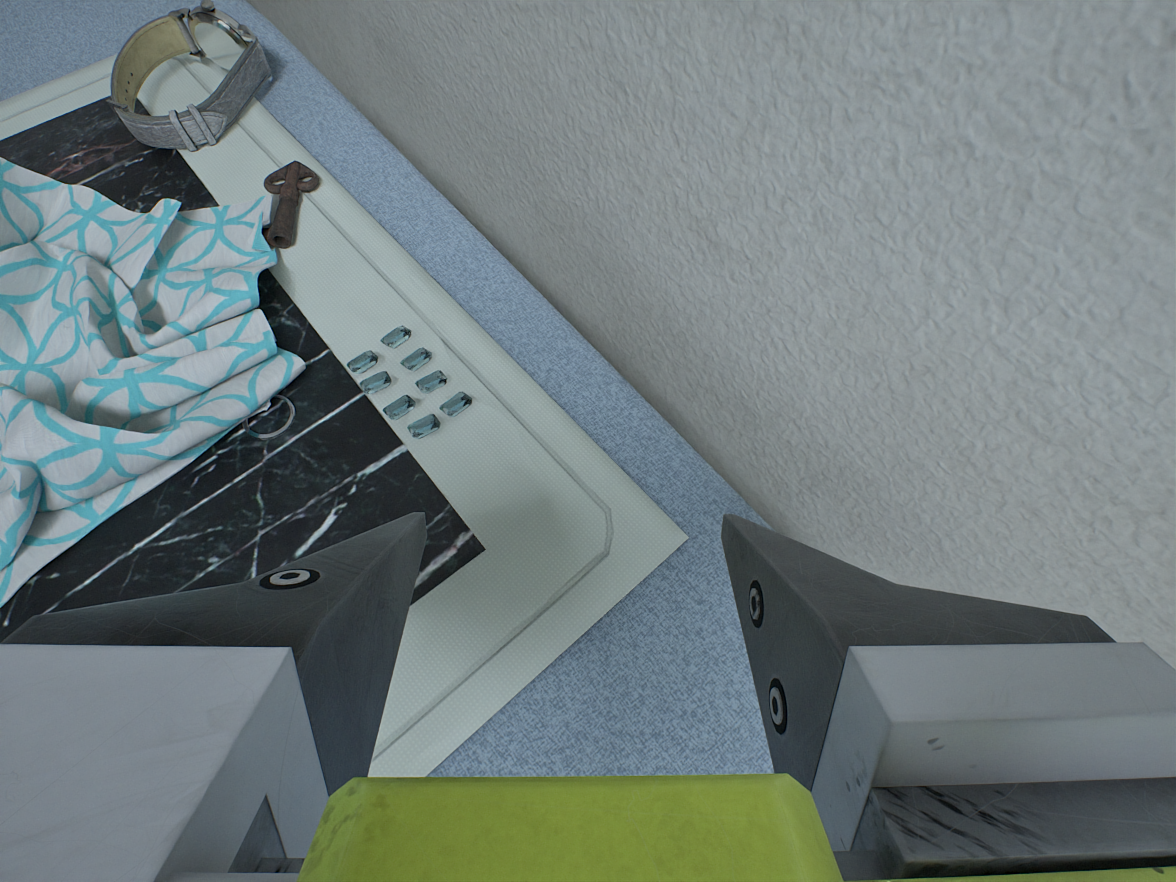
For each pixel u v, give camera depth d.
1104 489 0.243
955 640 0.077
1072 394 0.231
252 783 0.061
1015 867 0.060
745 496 0.492
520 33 0.370
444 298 0.276
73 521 0.222
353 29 0.563
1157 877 0.058
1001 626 0.080
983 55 0.190
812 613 0.083
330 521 0.228
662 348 0.459
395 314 0.272
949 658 0.071
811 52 0.234
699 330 0.406
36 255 0.255
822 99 0.242
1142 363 0.205
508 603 0.219
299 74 0.344
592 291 0.494
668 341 0.446
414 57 0.499
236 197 0.299
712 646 0.217
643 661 0.214
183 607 0.081
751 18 0.245
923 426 0.300
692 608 0.223
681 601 0.224
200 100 0.329
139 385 0.225
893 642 0.077
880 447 0.334
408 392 0.255
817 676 0.081
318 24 0.626
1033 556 0.292
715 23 0.260
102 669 0.066
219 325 0.245
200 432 0.222
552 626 0.216
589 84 0.348
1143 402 0.212
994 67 0.189
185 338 0.238
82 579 0.215
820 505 0.414
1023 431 0.257
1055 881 0.058
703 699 0.209
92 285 0.247
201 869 0.052
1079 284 0.207
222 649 0.069
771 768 0.201
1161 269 0.185
